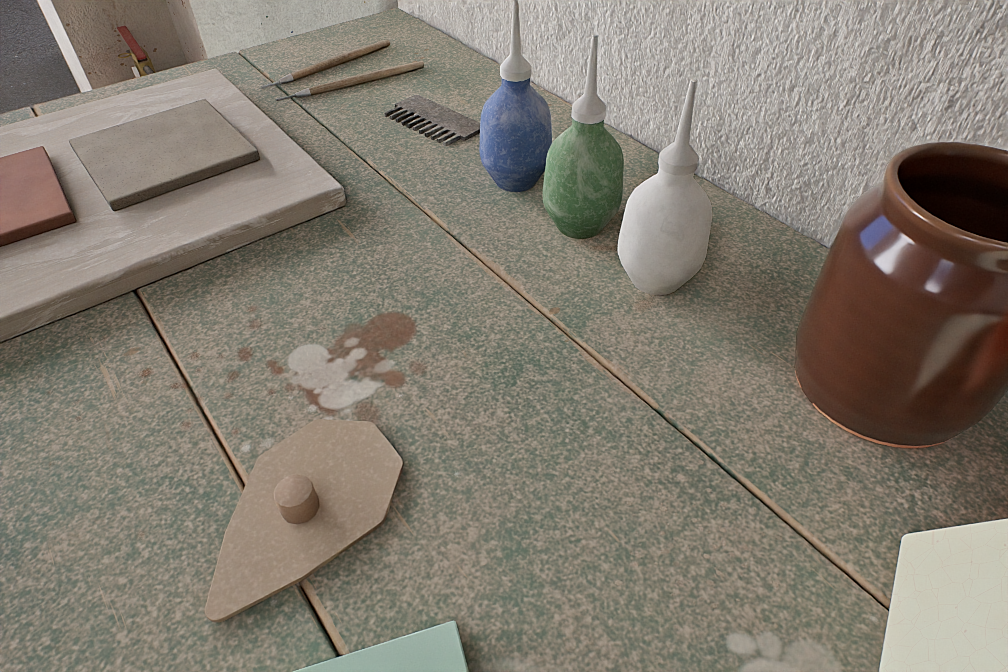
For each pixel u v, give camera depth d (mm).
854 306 312
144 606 294
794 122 452
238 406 372
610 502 328
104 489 336
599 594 296
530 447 351
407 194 519
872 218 303
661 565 305
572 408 369
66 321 422
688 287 438
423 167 544
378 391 379
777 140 469
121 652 281
